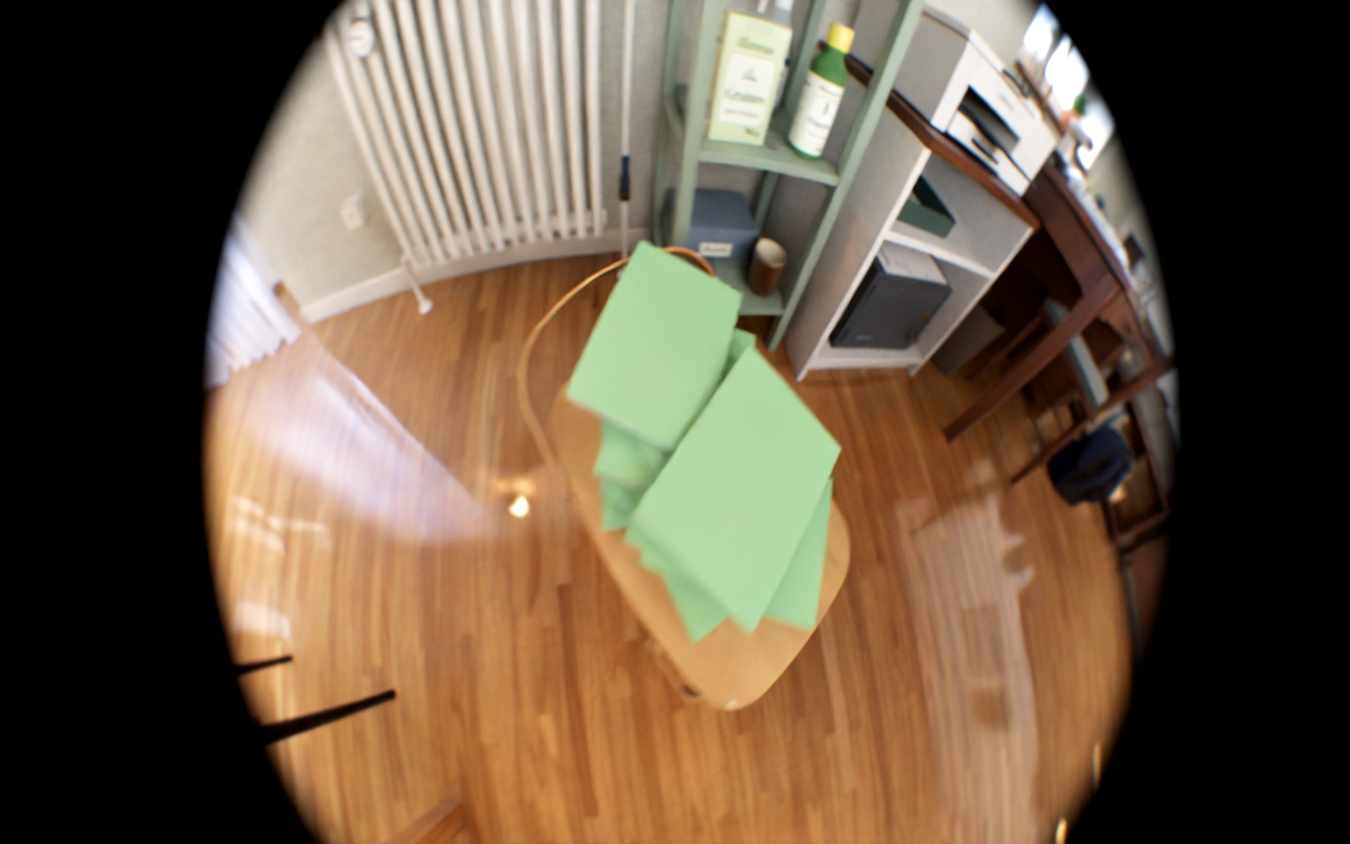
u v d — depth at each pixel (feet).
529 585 1.983
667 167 2.627
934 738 1.903
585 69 1.804
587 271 3.062
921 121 1.226
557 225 2.441
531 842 1.346
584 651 1.900
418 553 1.872
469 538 2.003
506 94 1.447
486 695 1.658
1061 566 2.793
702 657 1.251
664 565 1.171
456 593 1.849
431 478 2.087
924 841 1.538
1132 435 3.149
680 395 1.264
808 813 1.657
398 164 1.631
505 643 1.812
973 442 3.183
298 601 1.404
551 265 3.032
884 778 1.772
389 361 2.353
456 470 2.153
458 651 1.714
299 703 1.116
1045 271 3.039
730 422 1.239
